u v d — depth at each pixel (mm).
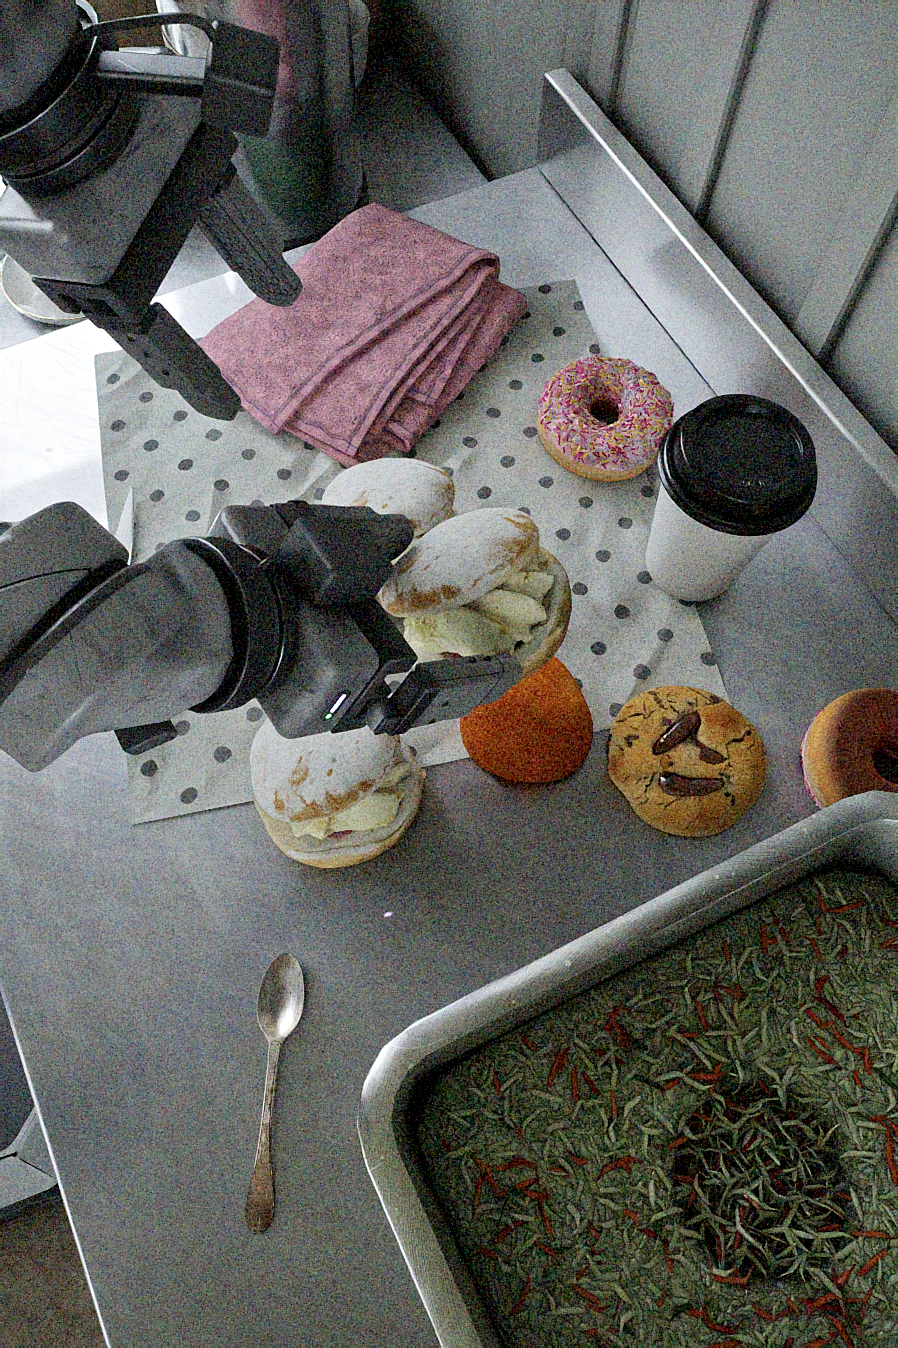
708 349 718
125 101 364
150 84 343
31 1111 1118
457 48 949
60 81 344
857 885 527
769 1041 490
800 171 606
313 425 701
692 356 740
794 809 598
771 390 670
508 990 455
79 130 355
